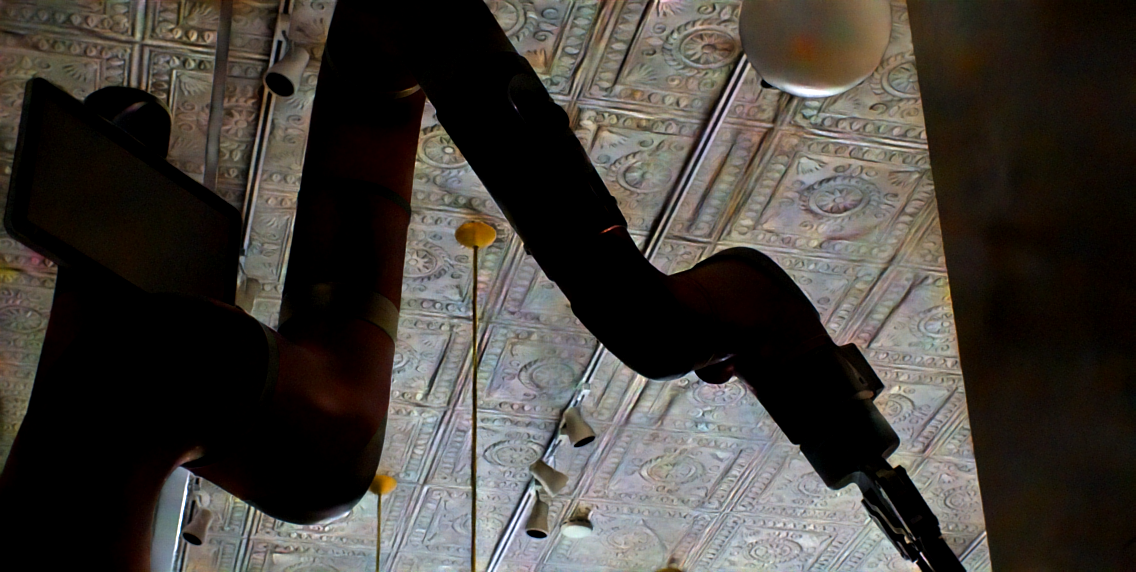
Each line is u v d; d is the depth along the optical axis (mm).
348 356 1696
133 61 5467
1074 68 1290
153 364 1517
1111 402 1191
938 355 6875
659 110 5687
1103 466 1192
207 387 1537
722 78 5568
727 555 8226
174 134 5749
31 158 1606
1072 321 1253
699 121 5733
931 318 6668
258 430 1575
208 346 1541
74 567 1458
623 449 7425
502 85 1675
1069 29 1303
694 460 7508
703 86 5597
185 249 1732
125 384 1506
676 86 5595
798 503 7828
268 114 5645
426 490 7687
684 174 5922
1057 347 1269
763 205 6095
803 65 3079
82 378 1503
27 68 5485
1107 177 1228
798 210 6121
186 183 1764
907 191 6043
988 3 1438
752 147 5843
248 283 6165
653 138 5799
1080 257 1252
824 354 1689
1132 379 1169
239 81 5548
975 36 1454
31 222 1581
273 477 1612
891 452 1699
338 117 1845
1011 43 1391
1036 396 1291
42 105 1638
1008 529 1421
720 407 7164
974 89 1445
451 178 5953
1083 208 1255
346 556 8181
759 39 3100
